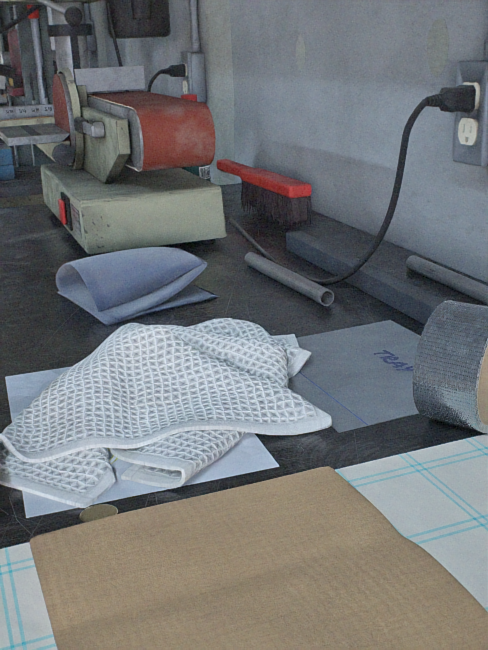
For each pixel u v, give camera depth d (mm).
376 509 517
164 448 594
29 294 1008
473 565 471
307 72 1366
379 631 408
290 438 628
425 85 1054
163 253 984
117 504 549
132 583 456
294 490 545
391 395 693
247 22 1573
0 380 756
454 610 421
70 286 1006
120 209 1142
